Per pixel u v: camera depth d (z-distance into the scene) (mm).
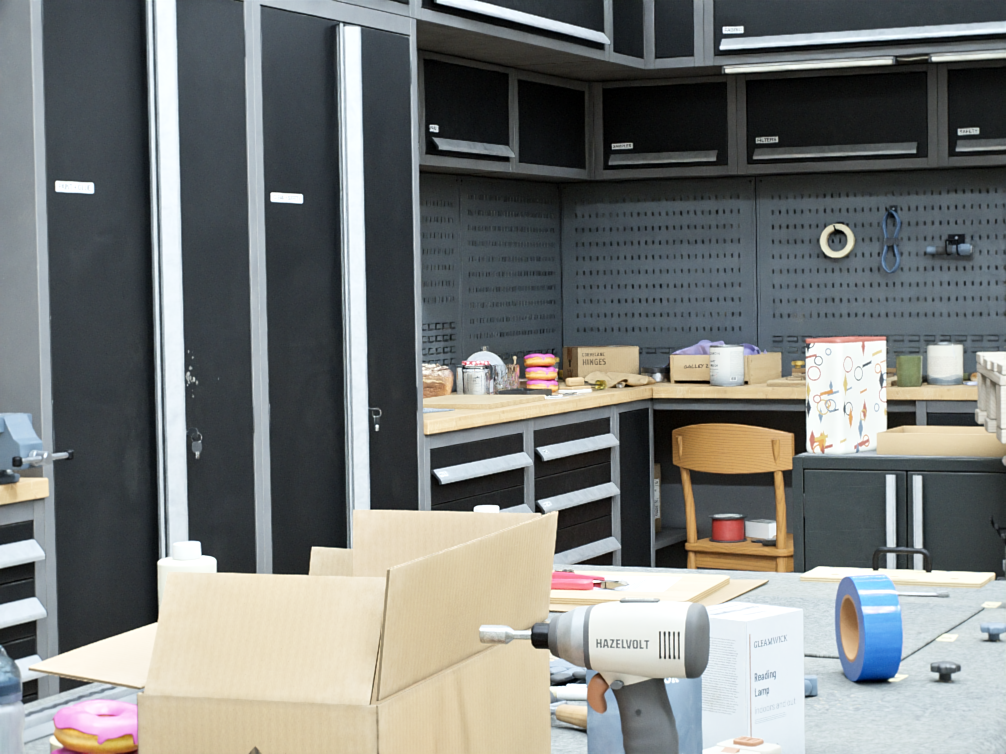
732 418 7660
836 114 7197
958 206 7244
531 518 2213
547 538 2173
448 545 2243
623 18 6940
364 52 5354
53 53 4200
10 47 4158
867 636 2718
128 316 4432
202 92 4685
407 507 5569
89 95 4308
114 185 4386
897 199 7325
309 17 5106
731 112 7340
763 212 7514
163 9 4518
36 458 3980
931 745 2399
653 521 7191
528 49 6442
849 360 5613
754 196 7524
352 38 5259
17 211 4169
